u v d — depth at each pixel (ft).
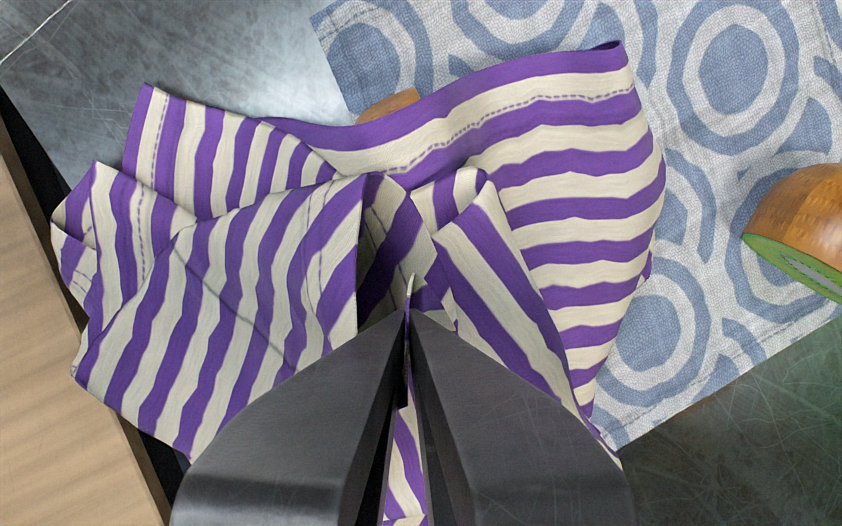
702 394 0.814
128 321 0.717
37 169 1.075
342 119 0.730
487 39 0.723
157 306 0.705
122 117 0.711
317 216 0.491
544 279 0.733
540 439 0.269
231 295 0.644
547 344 0.602
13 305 1.014
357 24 0.710
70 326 1.027
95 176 0.668
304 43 0.713
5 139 1.003
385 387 0.363
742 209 0.778
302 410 0.294
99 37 0.696
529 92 0.657
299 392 0.313
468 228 0.526
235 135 0.675
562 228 0.710
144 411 0.731
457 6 0.715
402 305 0.569
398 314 0.455
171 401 0.725
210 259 0.632
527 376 0.609
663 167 0.699
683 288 0.787
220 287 0.649
